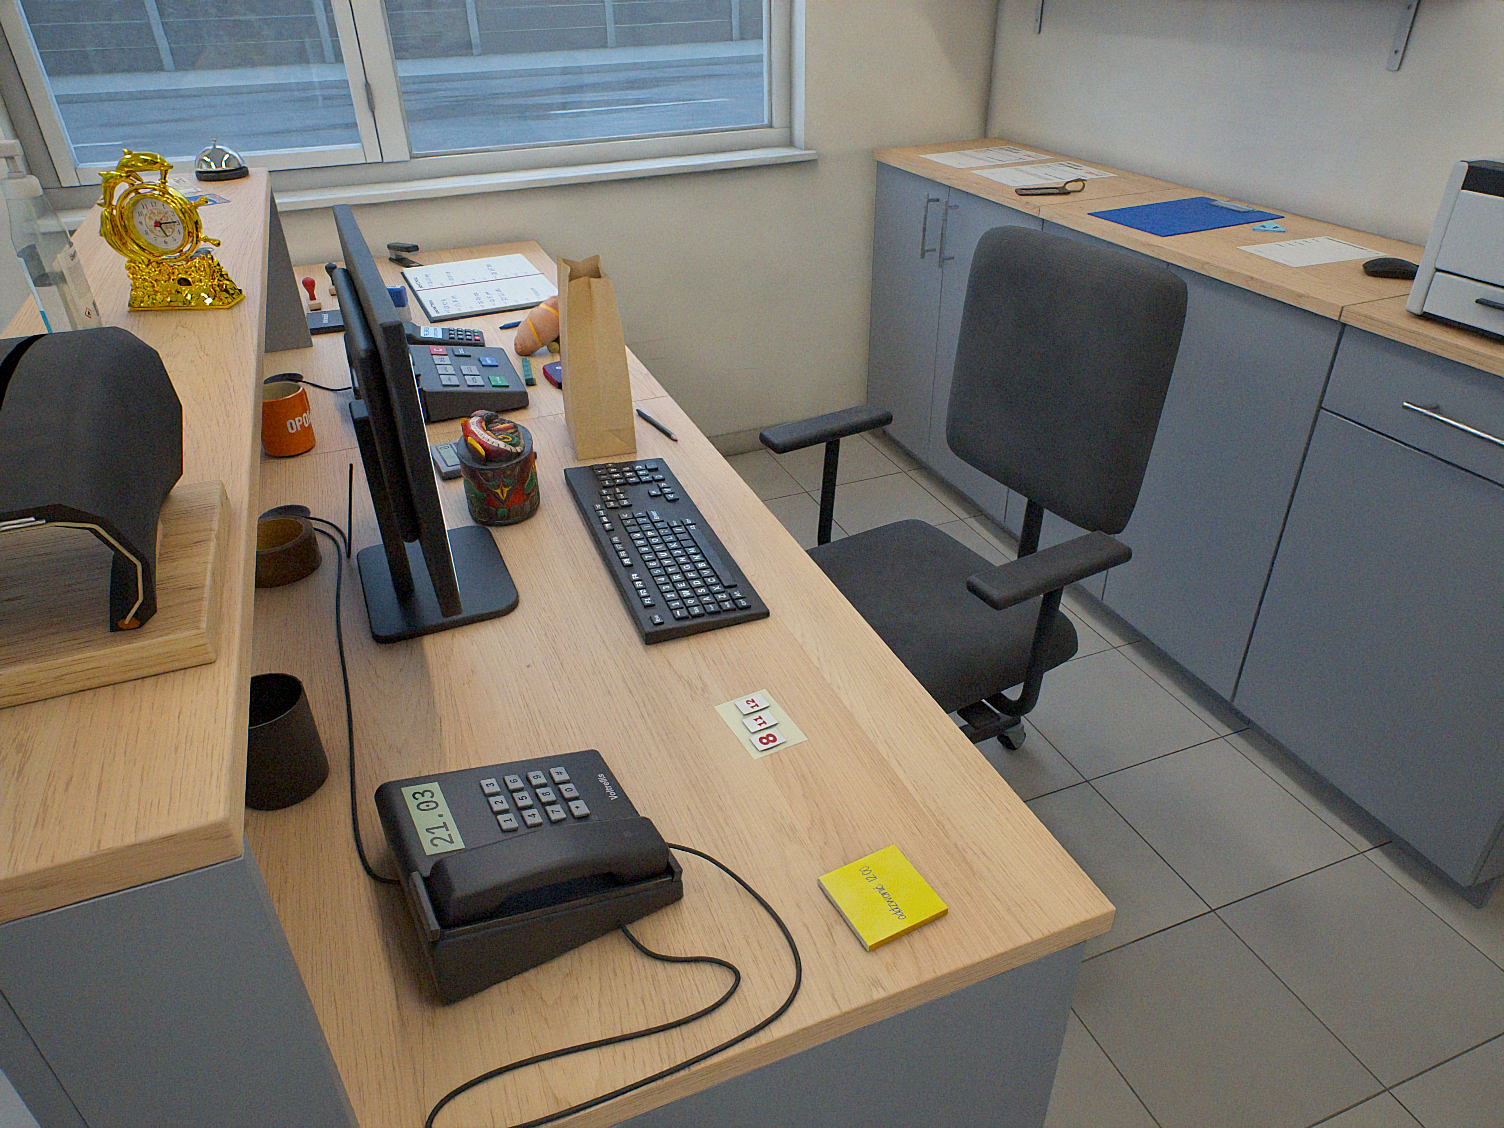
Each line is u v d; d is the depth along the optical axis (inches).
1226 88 87.55
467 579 48.55
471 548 51.04
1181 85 91.97
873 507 116.09
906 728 39.44
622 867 30.98
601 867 30.51
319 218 98.70
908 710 40.35
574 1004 29.52
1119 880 69.81
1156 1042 59.69
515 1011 29.37
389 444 38.62
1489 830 62.37
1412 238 75.15
